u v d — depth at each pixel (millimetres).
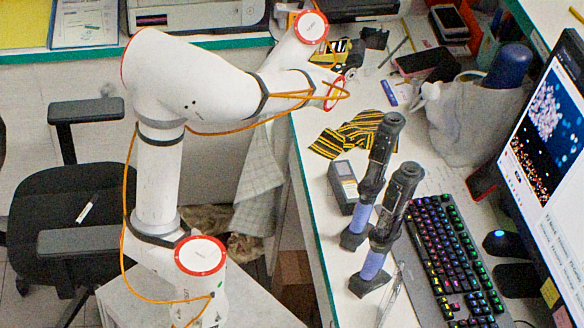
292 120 1675
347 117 1667
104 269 1829
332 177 1505
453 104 1515
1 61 1964
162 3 1841
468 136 1487
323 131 1604
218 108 1041
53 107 1968
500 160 1364
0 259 2503
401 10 1867
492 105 1396
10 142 2253
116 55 1950
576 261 1124
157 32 1086
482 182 1445
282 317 1478
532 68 1705
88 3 2071
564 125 1140
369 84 1739
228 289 1536
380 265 1267
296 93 1144
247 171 1843
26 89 2066
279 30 1918
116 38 1945
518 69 1329
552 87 1170
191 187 2450
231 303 1511
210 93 1026
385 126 1132
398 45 1802
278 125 1949
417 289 1326
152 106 1110
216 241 1349
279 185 1830
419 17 1871
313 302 2139
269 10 1867
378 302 1324
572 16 1348
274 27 1929
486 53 1691
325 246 1421
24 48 1941
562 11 1361
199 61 1026
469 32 1790
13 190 2455
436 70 1666
